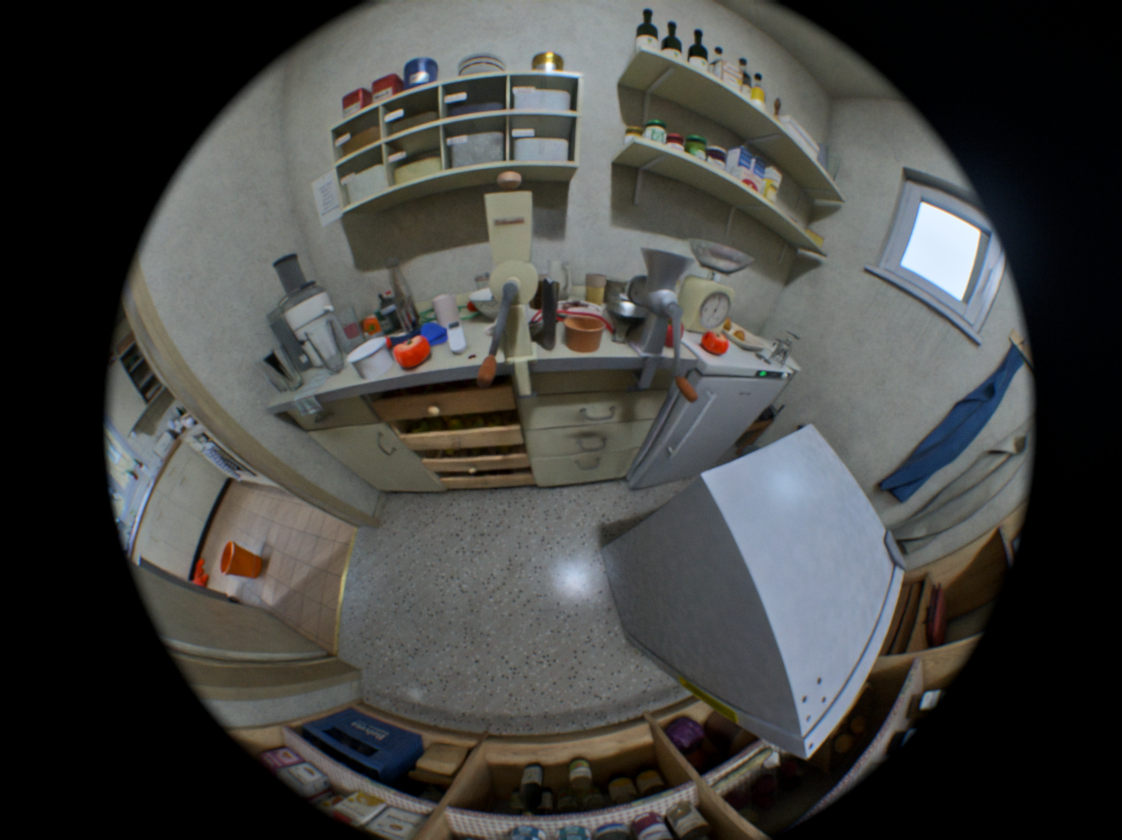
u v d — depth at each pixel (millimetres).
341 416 453
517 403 583
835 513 165
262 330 223
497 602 666
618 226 597
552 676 453
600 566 810
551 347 419
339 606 431
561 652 532
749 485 221
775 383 550
